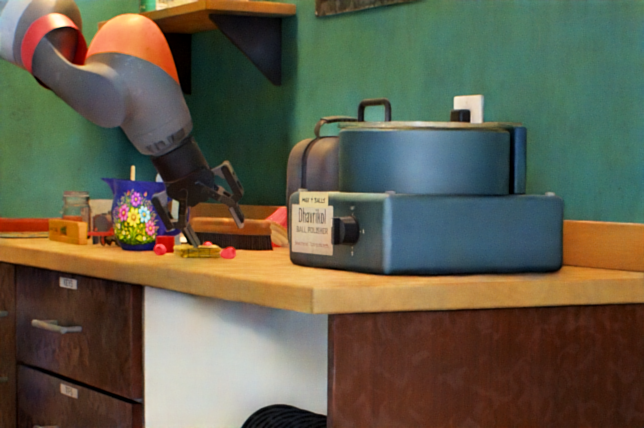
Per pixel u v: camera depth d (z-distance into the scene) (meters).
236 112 3.620
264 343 2.692
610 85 2.461
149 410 2.599
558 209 2.357
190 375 2.630
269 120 3.477
